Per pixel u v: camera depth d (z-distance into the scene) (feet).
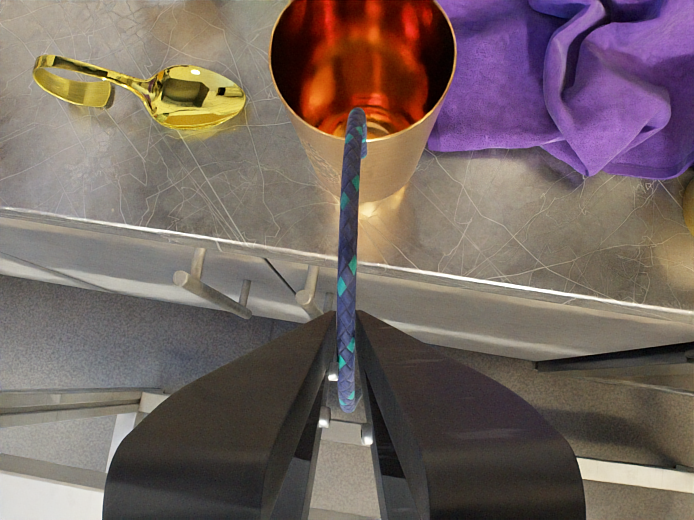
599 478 3.329
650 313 1.096
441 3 1.193
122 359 4.021
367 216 1.113
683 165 1.055
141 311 4.087
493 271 1.082
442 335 2.872
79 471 1.147
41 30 1.225
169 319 4.069
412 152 0.869
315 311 1.536
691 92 1.108
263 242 1.109
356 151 0.459
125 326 4.069
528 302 1.567
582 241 1.089
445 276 1.087
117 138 1.165
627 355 2.381
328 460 3.834
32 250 2.231
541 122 1.101
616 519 3.694
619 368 2.463
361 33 0.924
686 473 3.315
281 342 0.377
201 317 4.064
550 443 0.237
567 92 1.077
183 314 4.073
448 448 0.236
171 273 2.219
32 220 1.209
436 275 1.089
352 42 0.944
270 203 1.125
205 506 0.222
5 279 4.170
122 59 1.202
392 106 1.105
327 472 3.819
